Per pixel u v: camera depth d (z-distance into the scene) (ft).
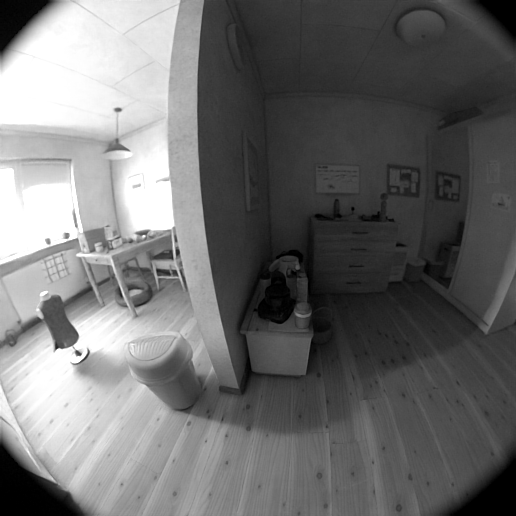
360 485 0.928
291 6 1.591
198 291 2.098
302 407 2.427
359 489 0.874
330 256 5.678
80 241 4.458
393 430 1.596
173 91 1.383
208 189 1.875
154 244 6.234
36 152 3.164
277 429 2.054
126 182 7.566
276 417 2.277
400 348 3.287
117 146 4.579
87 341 3.475
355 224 5.230
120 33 1.416
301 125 5.781
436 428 1.279
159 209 7.734
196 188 1.702
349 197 6.356
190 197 1.741
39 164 3.551
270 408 2.460
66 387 1.903
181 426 1.992
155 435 1.714
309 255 7.179
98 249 4.452
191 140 1.549
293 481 1.186
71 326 2.840
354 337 3.995
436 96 3.481
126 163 7.235
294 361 2.878
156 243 6.351
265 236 6.161
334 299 5.827
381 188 6.012
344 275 5.803
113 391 2.314
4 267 2.374
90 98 3.044
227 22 1.634
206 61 1.393
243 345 3.193
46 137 3.395
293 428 2.049
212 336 2.325
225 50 1.817
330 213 6.382
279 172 6.490
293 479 1.216
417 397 1.996
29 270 3.329
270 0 1.453
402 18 1.174
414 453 1.078
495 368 1.564
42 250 4.072
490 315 2.556
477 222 3.279
